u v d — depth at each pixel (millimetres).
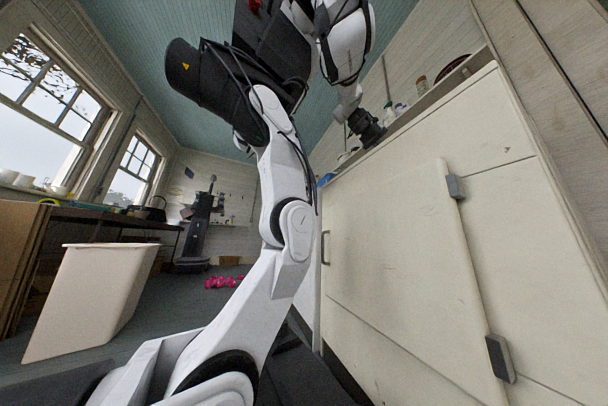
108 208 1139
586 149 504
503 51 724
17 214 710
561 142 549
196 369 216
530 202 204
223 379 210
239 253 3297
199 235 2229
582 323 163
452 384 249
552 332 177
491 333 213
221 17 1343
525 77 649
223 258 2831
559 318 174
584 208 493
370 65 1658
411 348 286
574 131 529
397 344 313
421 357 269
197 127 2677
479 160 258
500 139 239
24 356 569
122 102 1816
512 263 211
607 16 515
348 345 483
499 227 226
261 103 342
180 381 210
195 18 1355
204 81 319
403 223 337
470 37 872
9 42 992
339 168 1777
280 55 403
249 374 247
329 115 2322
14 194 1111
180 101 2182
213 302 1196
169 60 290
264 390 349
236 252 3275
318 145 2995
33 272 748
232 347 250
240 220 3466
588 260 166
